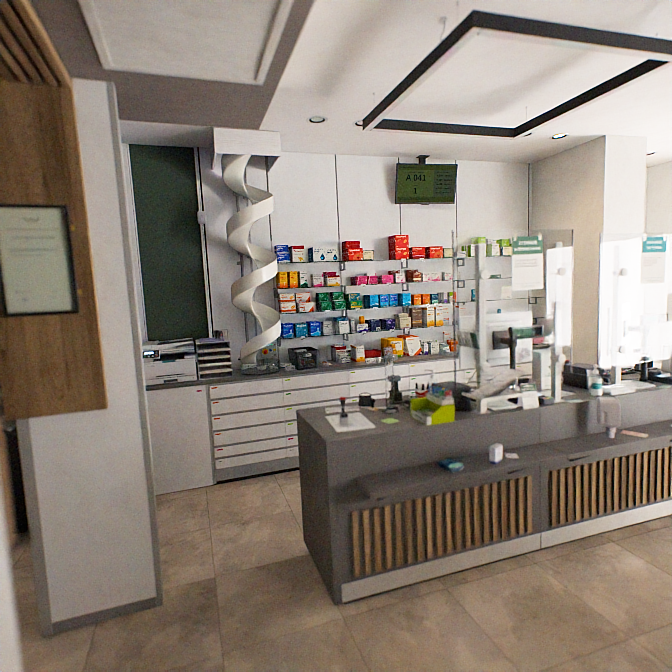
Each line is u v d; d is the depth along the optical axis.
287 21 1.751
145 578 2.434
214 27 1.772
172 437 3.799
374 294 4.778
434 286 4.997
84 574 2.336
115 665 2.097
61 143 2.083
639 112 3.810
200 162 4.119
